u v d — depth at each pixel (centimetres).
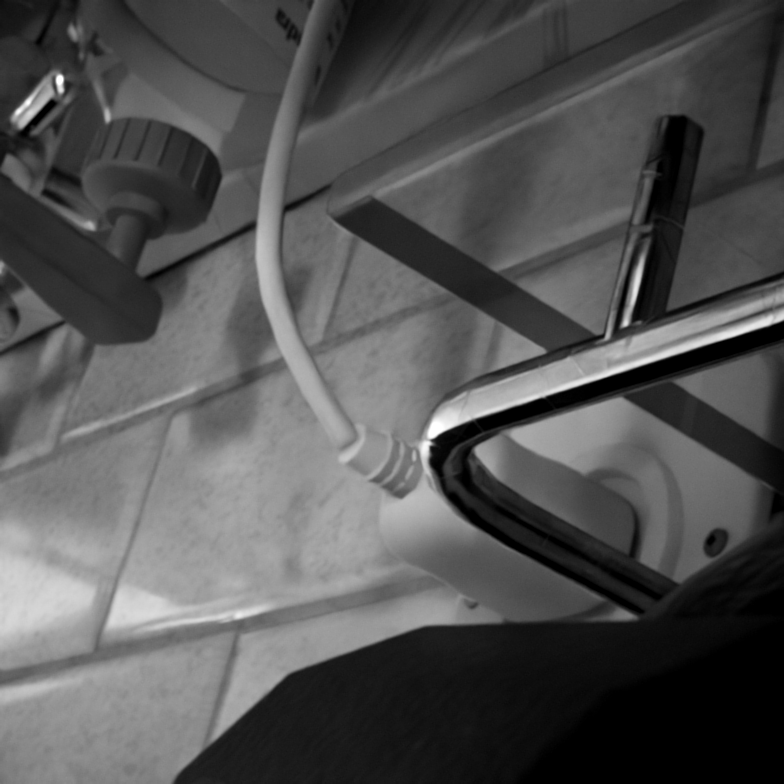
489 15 49.6
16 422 69.4
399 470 36.4
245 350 57.4
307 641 47.5
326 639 46.9
